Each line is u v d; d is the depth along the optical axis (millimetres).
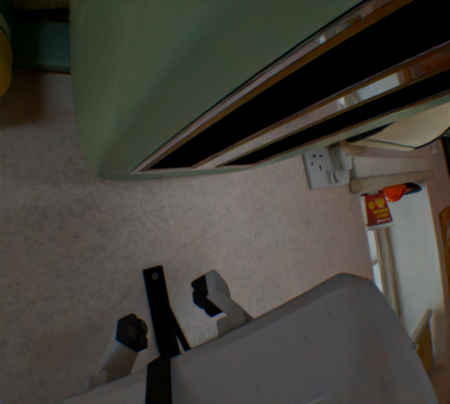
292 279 432
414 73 91
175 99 88
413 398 57
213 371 98
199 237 340
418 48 77
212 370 98
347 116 160
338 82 103
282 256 426
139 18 69
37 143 244
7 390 188
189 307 314
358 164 617
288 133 151
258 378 88
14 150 230
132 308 274
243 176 404
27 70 245
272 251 414
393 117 155
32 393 200
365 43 91
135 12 70
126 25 75
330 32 61
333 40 65
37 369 208
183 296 312
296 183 480
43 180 243
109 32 87
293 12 54
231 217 377
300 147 193
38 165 242
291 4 52
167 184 326
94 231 265
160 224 311
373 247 1215
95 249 263
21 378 197
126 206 291
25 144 237
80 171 266
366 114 151
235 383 91
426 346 1008
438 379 953
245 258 379
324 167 530
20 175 230
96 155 137
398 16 80
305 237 470
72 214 255
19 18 228
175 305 304
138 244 291
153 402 94
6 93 230
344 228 559
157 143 129
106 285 263
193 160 193
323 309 95
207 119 108
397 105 136
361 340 79
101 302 256
